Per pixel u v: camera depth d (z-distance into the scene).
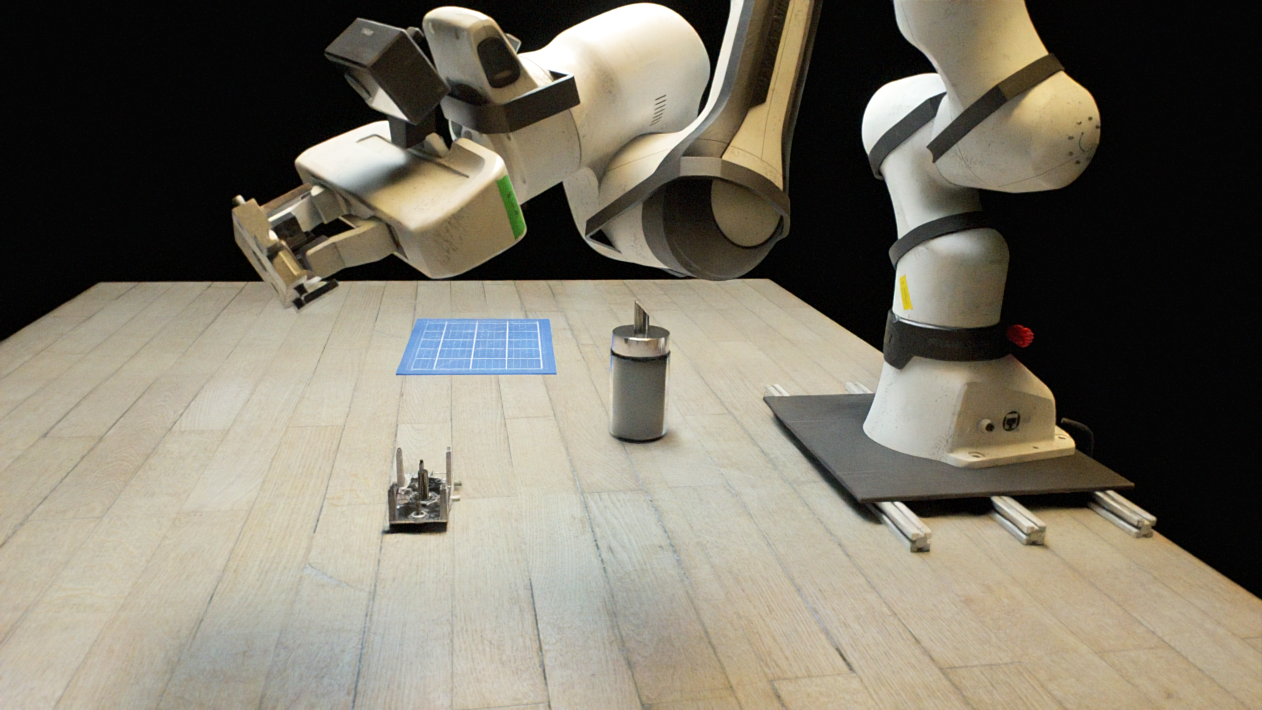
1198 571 0.828
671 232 0.595
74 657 0.655
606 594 0.755
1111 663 0.690
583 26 0.641
